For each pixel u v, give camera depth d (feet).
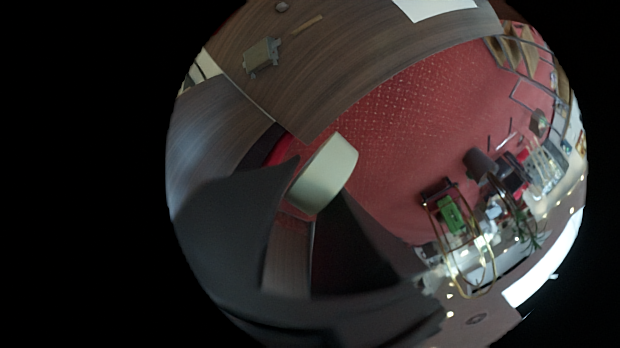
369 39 0.430
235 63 0.243
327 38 0.385
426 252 17.523
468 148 4.702
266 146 0.497
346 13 0.296
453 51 2.080
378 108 3.105
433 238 16.959
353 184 4.901
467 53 2.059
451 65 2.388
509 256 10.356
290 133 0.755
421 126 3.672
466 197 8.414
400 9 0.297
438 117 3.524
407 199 6.428
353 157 0.234
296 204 0.196
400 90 2.845
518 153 6.286
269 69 0.396
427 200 5.408
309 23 0.279
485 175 4.196
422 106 3.222
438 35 0.411
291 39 0.326
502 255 11.546
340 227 0.175
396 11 0.309
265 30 0.205
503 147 5.233
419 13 0.309
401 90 2.848
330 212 0.212
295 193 0.179
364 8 0.285
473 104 3.281
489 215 8.706
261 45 0.233
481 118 3.708
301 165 3.843
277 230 4.602
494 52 1.670
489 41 1.431
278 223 4.865
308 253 5.147
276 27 0.228
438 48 0.475
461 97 3.094
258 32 0.188
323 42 0.396
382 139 3.777
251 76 0.337
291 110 0.605
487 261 13.887
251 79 0.382
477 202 10.387
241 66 0.286
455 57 2.204
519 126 4.270
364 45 0.451
